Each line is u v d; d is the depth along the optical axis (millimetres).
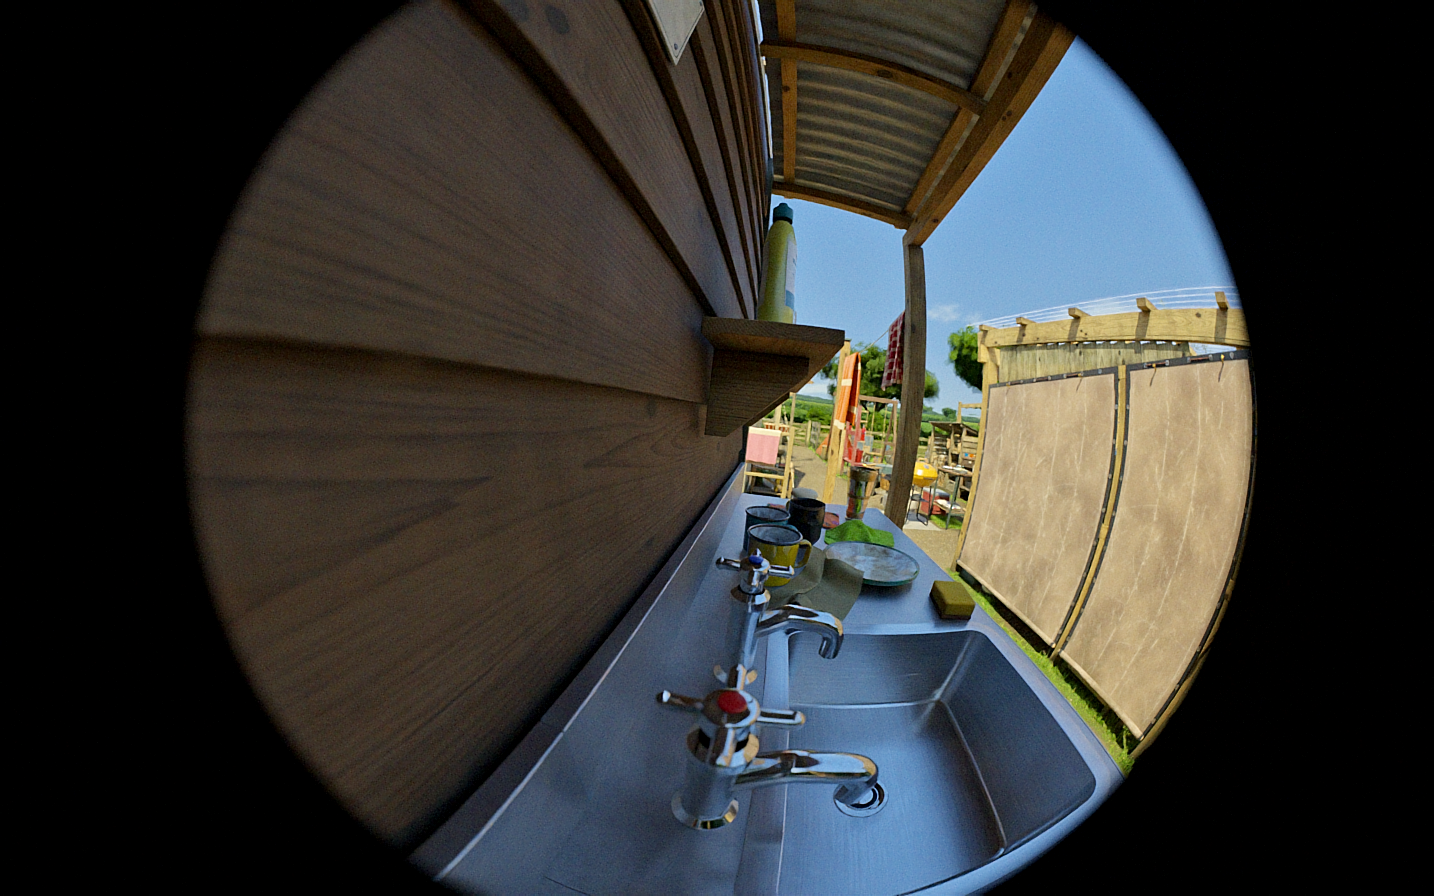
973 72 264
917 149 685
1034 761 93
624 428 234
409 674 52
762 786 105
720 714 109
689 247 291
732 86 319
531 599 125
